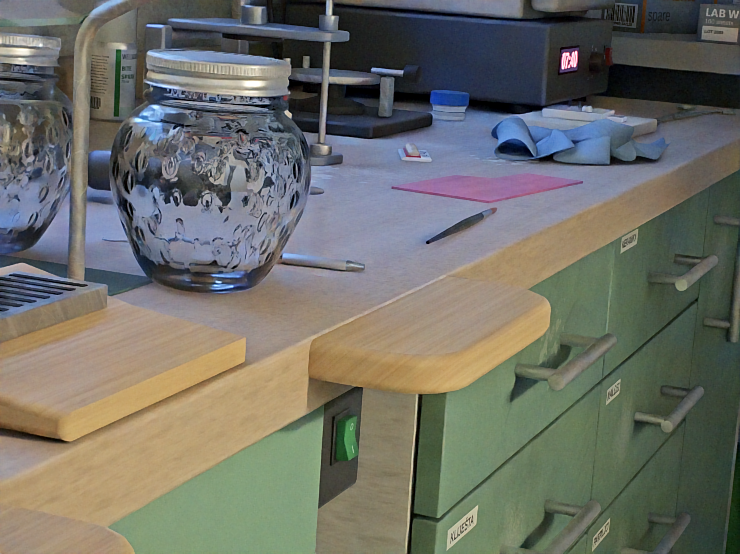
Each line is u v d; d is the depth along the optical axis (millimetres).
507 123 1569
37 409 612
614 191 1360
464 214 1193
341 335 811
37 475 585
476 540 1171
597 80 2120
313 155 1395
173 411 674
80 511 616
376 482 1094
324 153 1401
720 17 2223
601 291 1419
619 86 2906
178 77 844
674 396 1795
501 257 1066
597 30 2087
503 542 1237
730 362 2122
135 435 647
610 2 2116
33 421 612
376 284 932
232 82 842
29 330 688
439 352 791
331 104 1670
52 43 920
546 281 1251
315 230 1089
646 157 1567
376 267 980
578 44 2013
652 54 2252
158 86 851
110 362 674
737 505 2316
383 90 1668
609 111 1798
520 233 1130
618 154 1535
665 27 2424
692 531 2022
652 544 1791
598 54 2066
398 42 1965
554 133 1533
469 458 1129
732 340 1885
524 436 1252
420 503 1087
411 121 1691
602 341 1289
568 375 1189
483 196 1271
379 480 1093
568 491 1405
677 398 1813
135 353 690
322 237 1065
